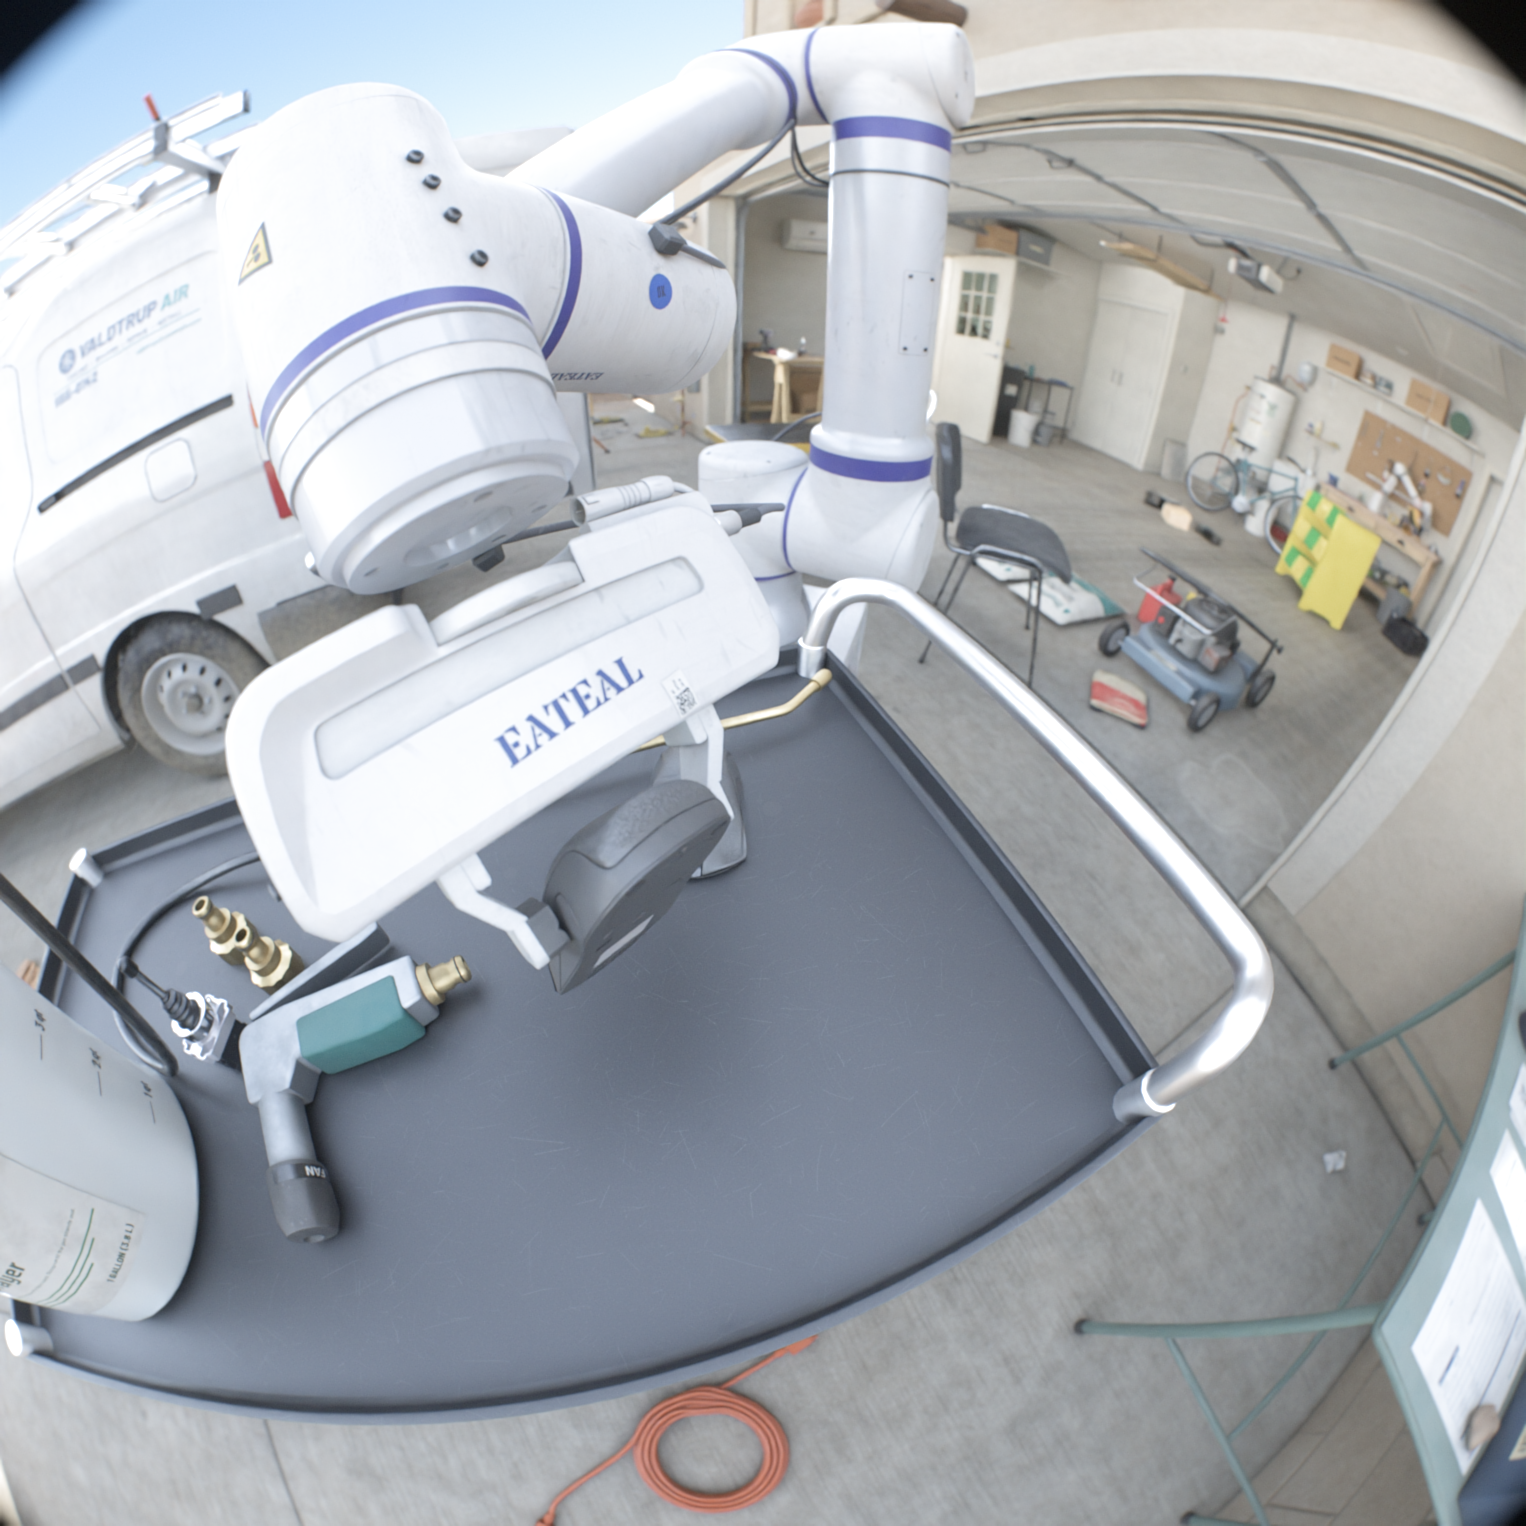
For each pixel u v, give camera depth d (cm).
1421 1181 65.0
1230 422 424.1
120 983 25.4
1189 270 336.4
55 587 83.0
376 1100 24.6
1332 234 86.5
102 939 27.7
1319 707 210.4
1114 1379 58.5
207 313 70.8
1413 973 78.5
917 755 40.9
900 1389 63.9
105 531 85.7
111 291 48.2
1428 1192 61.6
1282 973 115.9
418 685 14.8
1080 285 465.7
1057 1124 25.1
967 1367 65.6
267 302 8.9
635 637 19.0
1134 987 117.4
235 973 28.4
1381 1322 16.6
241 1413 9.4
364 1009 25.4
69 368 52.5
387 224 9.1
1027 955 32.2
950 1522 43.0
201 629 124.0
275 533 118.3
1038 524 192.6
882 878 36.1
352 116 6.9
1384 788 84.3
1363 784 89.8
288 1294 16.1
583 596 18.0
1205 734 186.2
